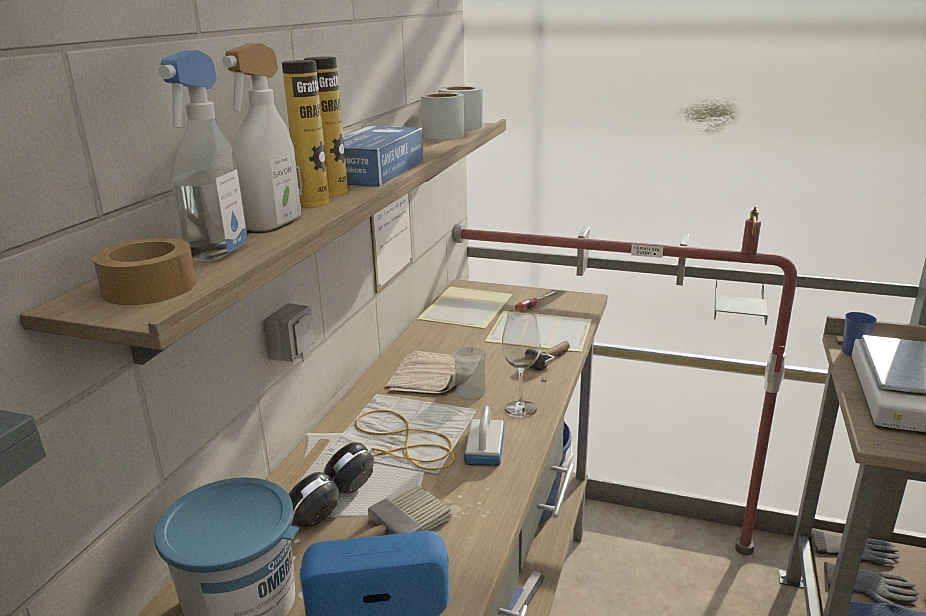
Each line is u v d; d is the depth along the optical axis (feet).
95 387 3.112
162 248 2.991
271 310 4.365
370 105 5.331
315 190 3.988
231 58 3.254
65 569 3.058
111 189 3.079
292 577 3.442
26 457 1.900
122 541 3.366
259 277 3.068
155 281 2.759
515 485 4.316
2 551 2.754
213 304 2.791
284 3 4.145
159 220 3.375
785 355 6.900
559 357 5.823
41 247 2.779
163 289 2.787
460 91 6.071
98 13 2.913
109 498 3.259
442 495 4.243
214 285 2.832
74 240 2.924
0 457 1.825
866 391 5.375
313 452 4.635
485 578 3.631
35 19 2.645
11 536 2.785
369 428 4.905
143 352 3.261
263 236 3.536
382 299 5.919
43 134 2.732
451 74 6.889
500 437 4.616
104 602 3.296
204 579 3.078
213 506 3.382
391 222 5.879
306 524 3.923
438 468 4.458
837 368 5.899
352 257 5.320
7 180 2.610
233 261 3.206
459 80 7.123
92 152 2.962
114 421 3.239
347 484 4.143
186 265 2.861
